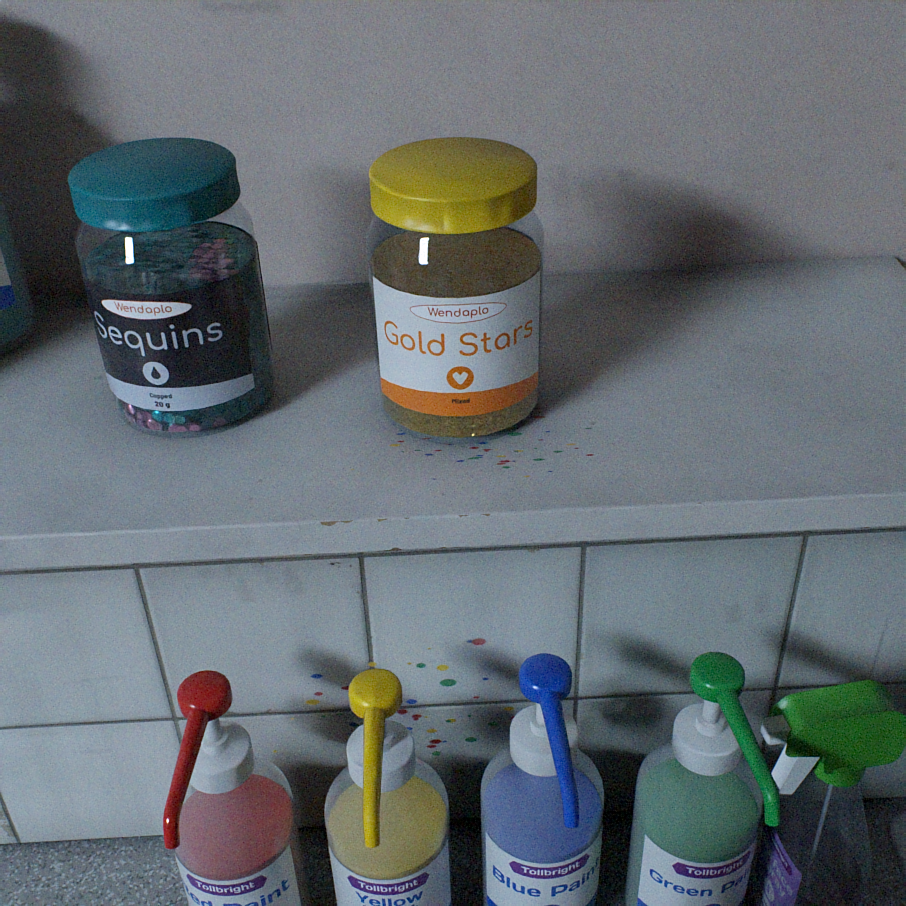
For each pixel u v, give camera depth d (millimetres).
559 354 547
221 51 550
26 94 559
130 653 777
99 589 741
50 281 619
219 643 775
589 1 543
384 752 709
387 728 716
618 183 599
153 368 471
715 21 551
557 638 785
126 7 537
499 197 426
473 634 779
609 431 490
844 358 535
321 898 849
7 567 451
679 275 614
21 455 489
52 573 732
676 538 735
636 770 873
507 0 542
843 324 563
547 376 530
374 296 464
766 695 828
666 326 567
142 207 434
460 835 891
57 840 896
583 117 577
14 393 533
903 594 773
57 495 464
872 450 472
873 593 771
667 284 606
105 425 507
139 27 542
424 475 467
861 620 786
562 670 689
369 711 671
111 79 556
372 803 622
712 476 460
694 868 738
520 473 466
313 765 855
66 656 776
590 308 586
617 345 553
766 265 621
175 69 555
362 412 509
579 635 784
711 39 556
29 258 611
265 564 734
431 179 435
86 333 580
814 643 798
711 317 573
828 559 751
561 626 778
